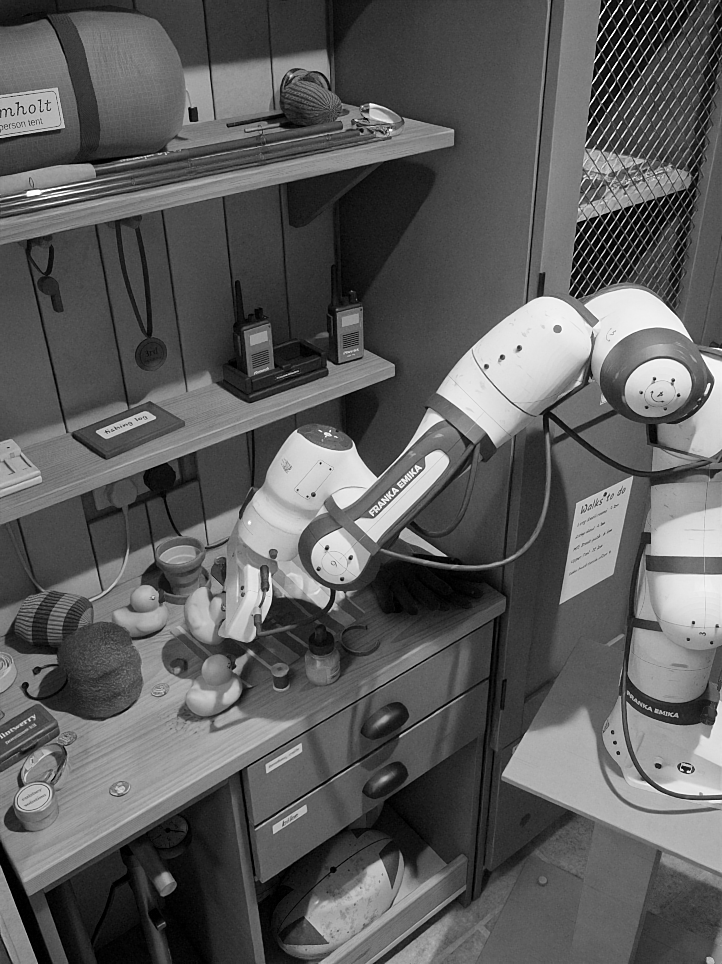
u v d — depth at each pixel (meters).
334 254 1.509
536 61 1.057
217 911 1.578
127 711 1.267
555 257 1.176
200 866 1.560
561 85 1.052
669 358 0.926
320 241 1.460
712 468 1.046
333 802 1.395
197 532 1.556
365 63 1.290
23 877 1.055
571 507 1.479
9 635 1.402
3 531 1.324
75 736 1.226
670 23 1.342
